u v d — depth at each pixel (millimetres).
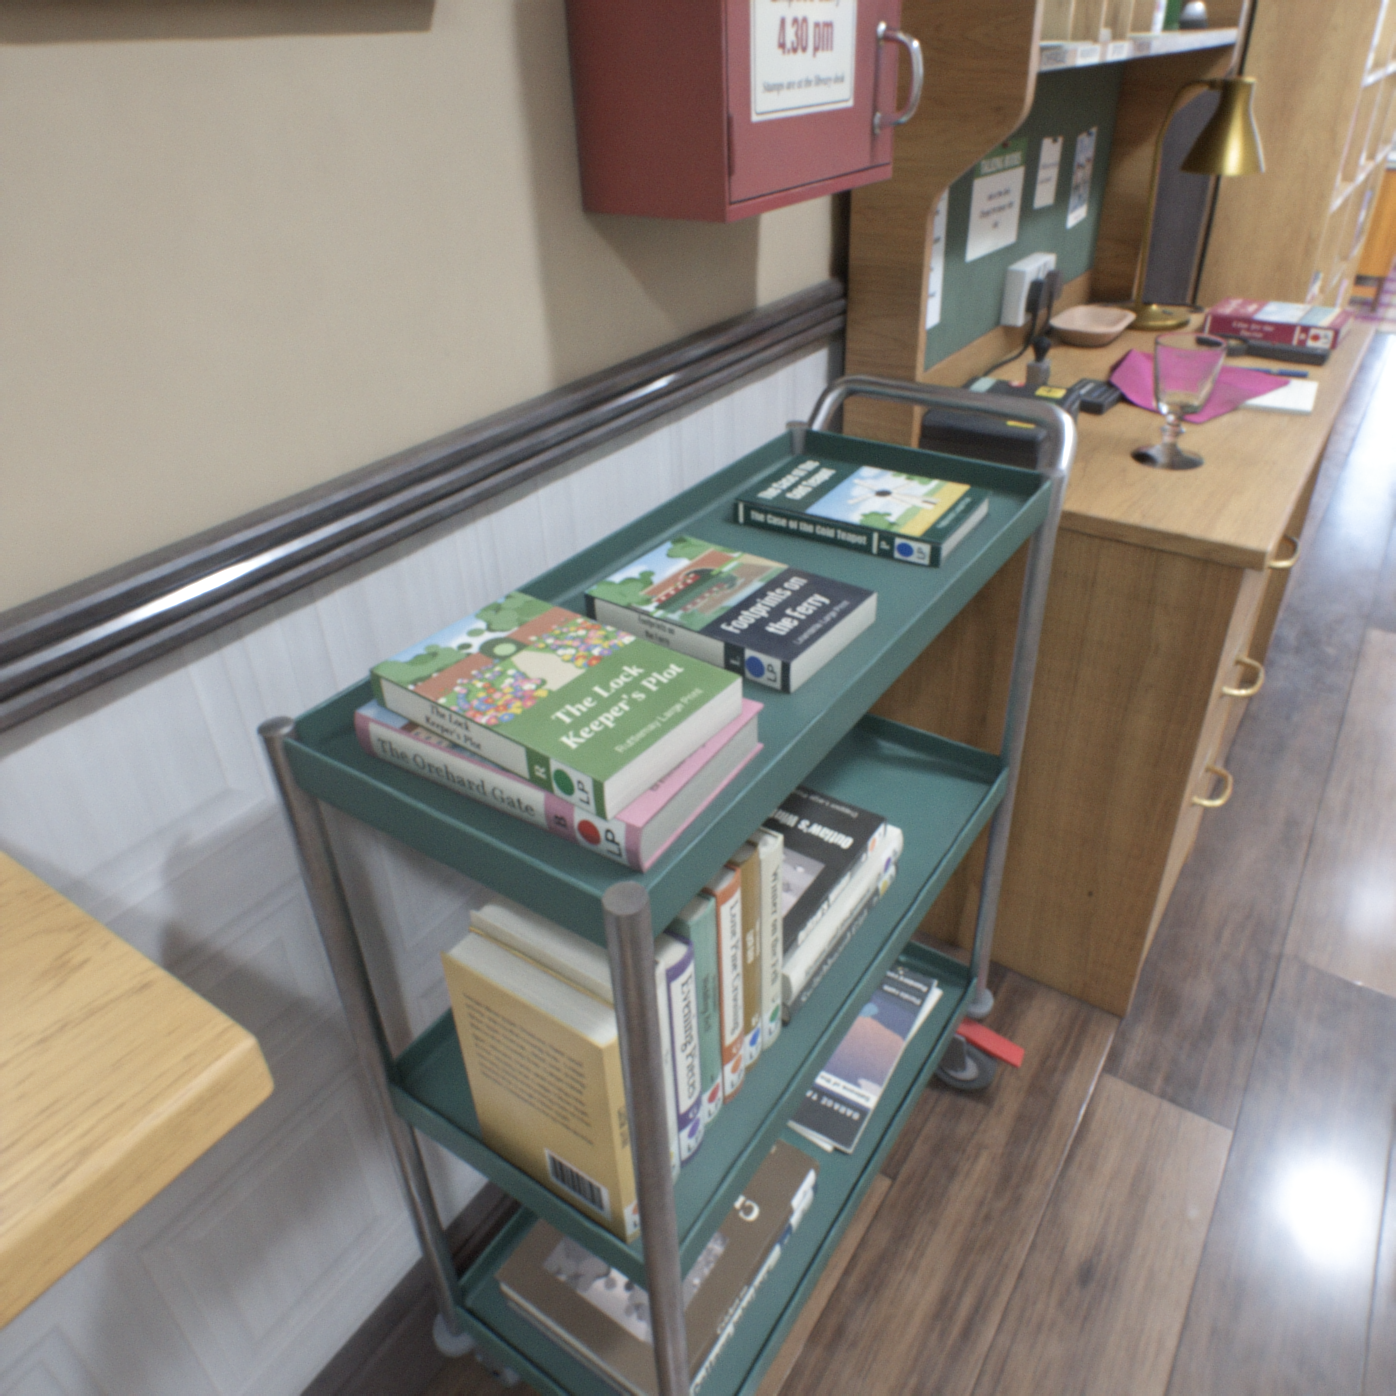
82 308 577
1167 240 3009
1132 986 1503
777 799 651
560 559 986
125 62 562
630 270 958
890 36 920
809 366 1292
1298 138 2831
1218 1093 1429
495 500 891
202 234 622
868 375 1153
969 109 1097
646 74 792
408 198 736
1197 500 1238
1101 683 1312
